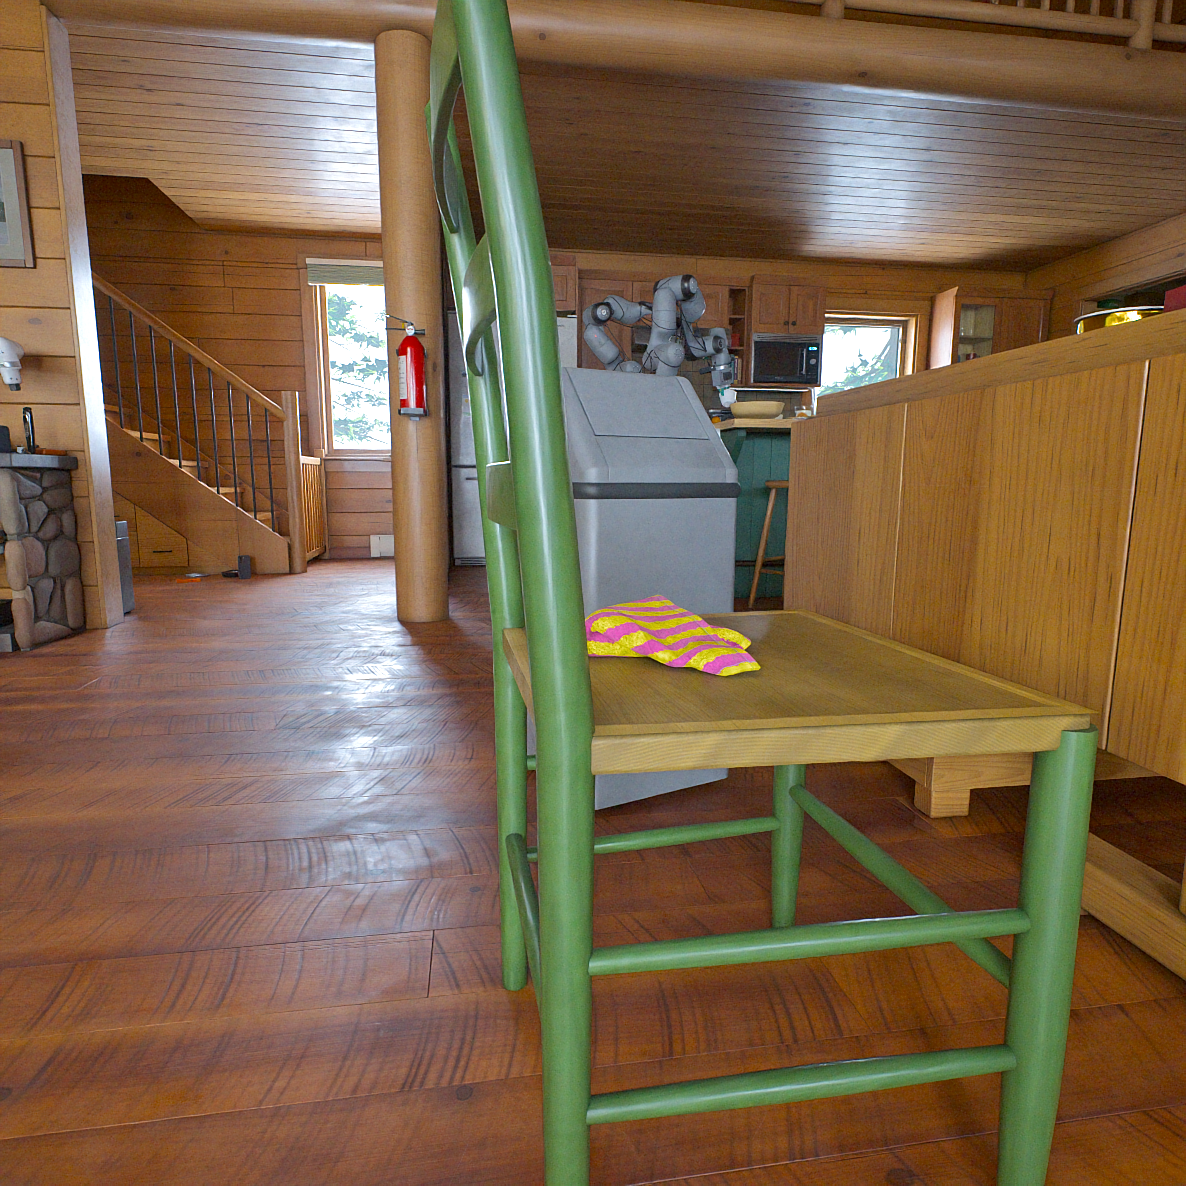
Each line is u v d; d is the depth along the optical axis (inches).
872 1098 30.20
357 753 68.05
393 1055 32.39
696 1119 29.19
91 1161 27.33
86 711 80.11
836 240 222.90
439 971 37.94
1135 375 21.71
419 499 127.66
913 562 32.91
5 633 106.95
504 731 34.36
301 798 58.45
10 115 111.64
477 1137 28.37
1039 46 132.14
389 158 119.58
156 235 213.62
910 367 255.99
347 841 51.53
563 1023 20.42
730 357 149.59
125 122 150.13
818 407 45.03
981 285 254.56
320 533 226.33
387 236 122.01
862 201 191.68
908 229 212.98
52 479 113.81
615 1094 21.75
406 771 63.90
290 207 196.91
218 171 173.96
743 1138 28.35
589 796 19.71
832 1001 35.82
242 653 106.96
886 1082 22.60
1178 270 200.46
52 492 114.42
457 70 18.51
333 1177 26.73
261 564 196.20
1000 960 24.76
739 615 37.04
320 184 181.49
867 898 44.66
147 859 49.03
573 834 19.53
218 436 224.31
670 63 125.69
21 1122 28.98
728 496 57.05
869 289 248.73
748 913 43.09
